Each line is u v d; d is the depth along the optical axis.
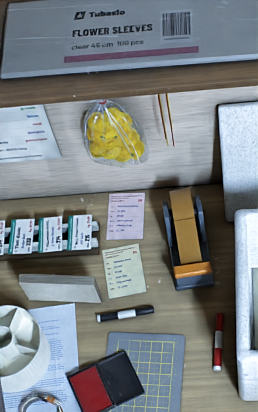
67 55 1.413
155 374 1.879
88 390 1.866
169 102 1.832
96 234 2.069
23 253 2.034
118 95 1.389
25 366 1.878
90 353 1.928
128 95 1.390
